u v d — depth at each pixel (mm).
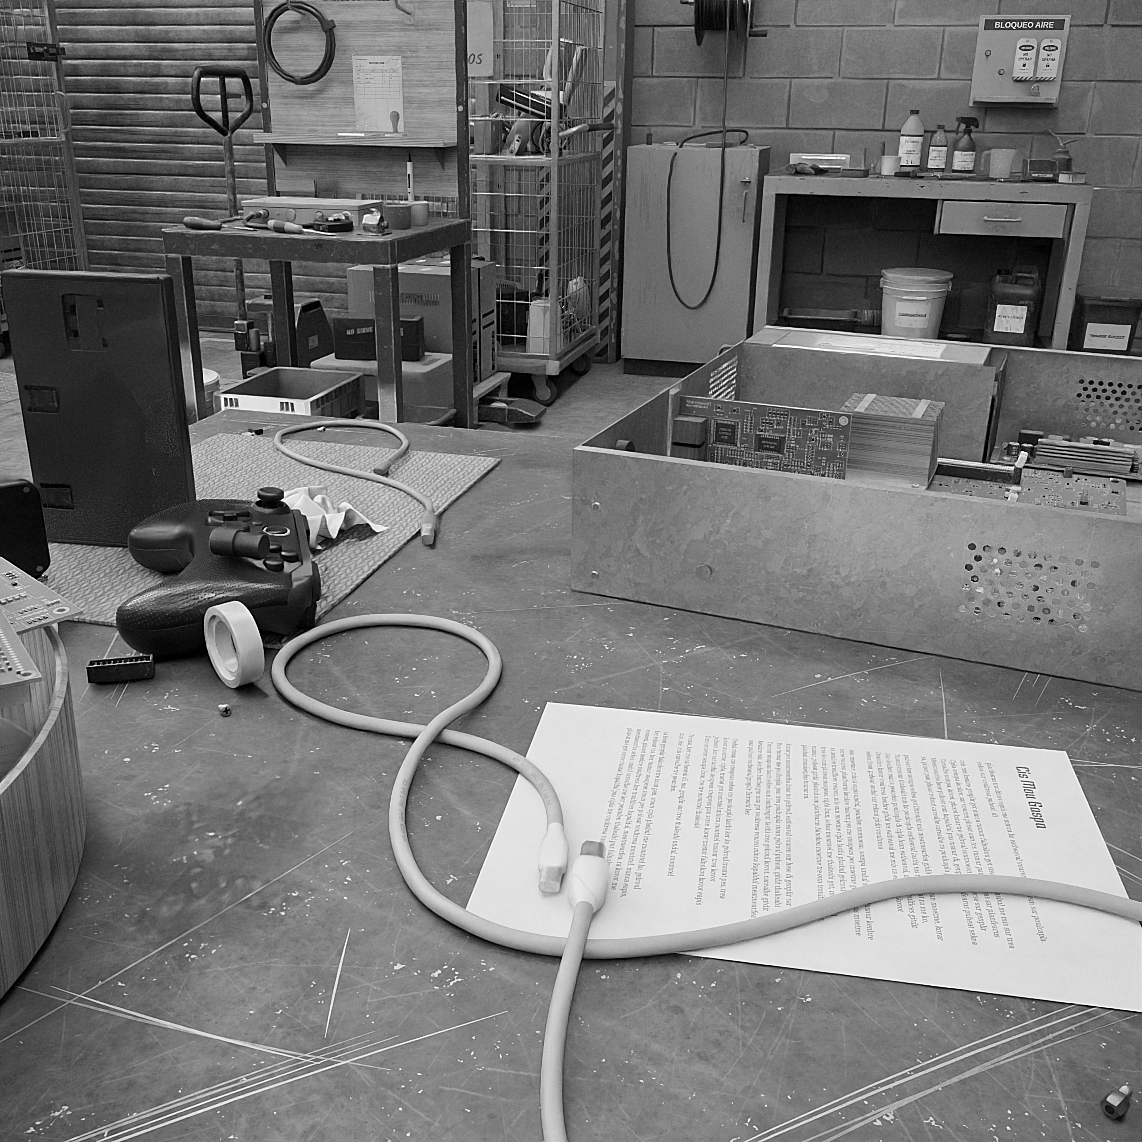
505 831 468
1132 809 490
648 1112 340
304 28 3358
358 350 3941
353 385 3548
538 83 4844
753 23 4935
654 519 662
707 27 4772
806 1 4859
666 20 5026
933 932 414
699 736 539
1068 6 4624
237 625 561
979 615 607
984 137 4864
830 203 5112
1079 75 4699
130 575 705
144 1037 364
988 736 545
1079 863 453
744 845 461
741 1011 378
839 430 792
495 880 438
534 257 5541
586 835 466
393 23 3287
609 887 435
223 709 551
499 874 442
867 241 5128
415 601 681
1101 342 4729
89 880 436
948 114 4869
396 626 649
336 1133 332
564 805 485
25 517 672
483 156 4335
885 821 478
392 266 2945
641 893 432
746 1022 374
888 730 549
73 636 632
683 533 658
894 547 612
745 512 639
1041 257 4967
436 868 446
